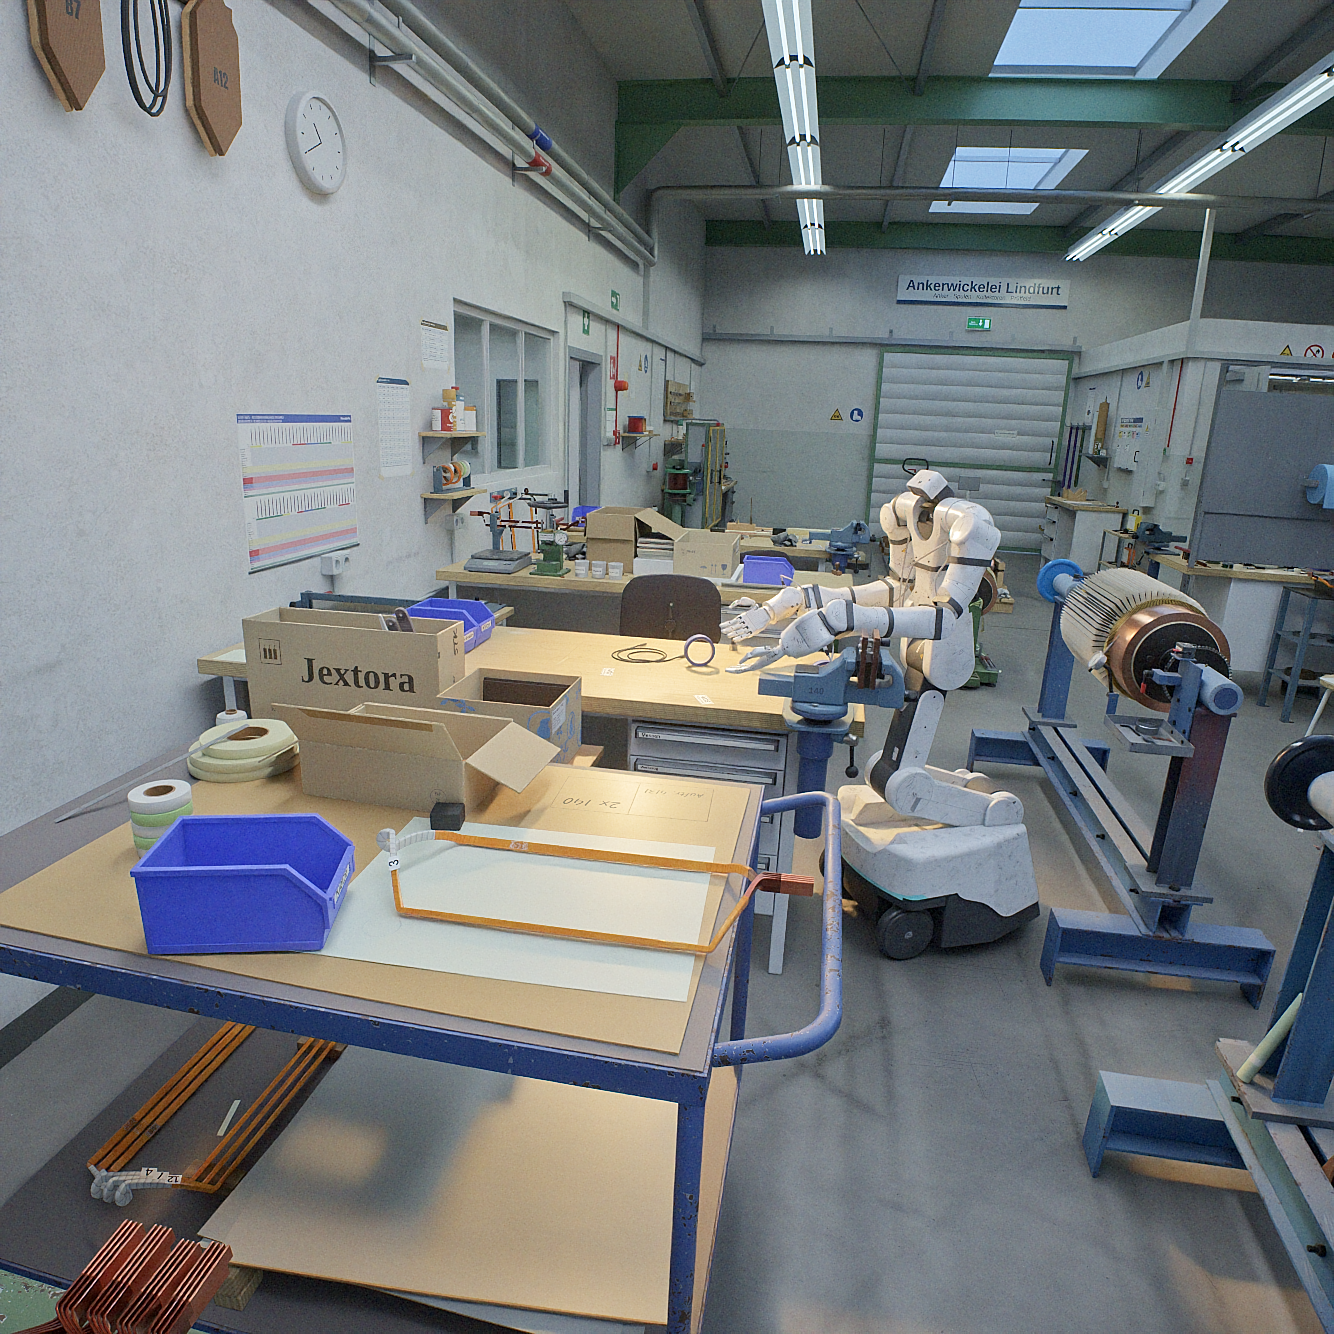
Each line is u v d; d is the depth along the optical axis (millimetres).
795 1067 2209
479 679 2340
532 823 1472
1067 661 3800
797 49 5006
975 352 11296
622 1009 1015
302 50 2851
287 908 1072
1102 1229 1751
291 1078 1663
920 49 5796
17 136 1872
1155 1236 1733
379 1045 994
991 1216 1783
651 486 9376
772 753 2374
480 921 1158
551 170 4932
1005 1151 1954
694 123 6691
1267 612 5335
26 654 2054
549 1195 1388
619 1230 1331
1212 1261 1673
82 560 2198
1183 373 7678
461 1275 1243
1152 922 2465
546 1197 1384
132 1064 2099
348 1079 1615
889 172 8777
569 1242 1306
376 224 3449
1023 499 11698
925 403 11593
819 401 11897
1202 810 2376
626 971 1085
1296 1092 1626
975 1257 1688
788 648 2230
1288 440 4994
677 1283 1018
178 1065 1725
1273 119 5504
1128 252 10596
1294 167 7624
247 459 2816
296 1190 1369
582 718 3105
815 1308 1579
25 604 2039
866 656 2162
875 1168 1902
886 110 6415
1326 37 5077
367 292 3439
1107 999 2506
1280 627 5242
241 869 1044
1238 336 7415
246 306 2732
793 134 6520
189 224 2443
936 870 2576
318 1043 1760
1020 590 9063
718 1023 1019
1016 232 10772
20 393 1968
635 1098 1604
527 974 1071
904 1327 1544
